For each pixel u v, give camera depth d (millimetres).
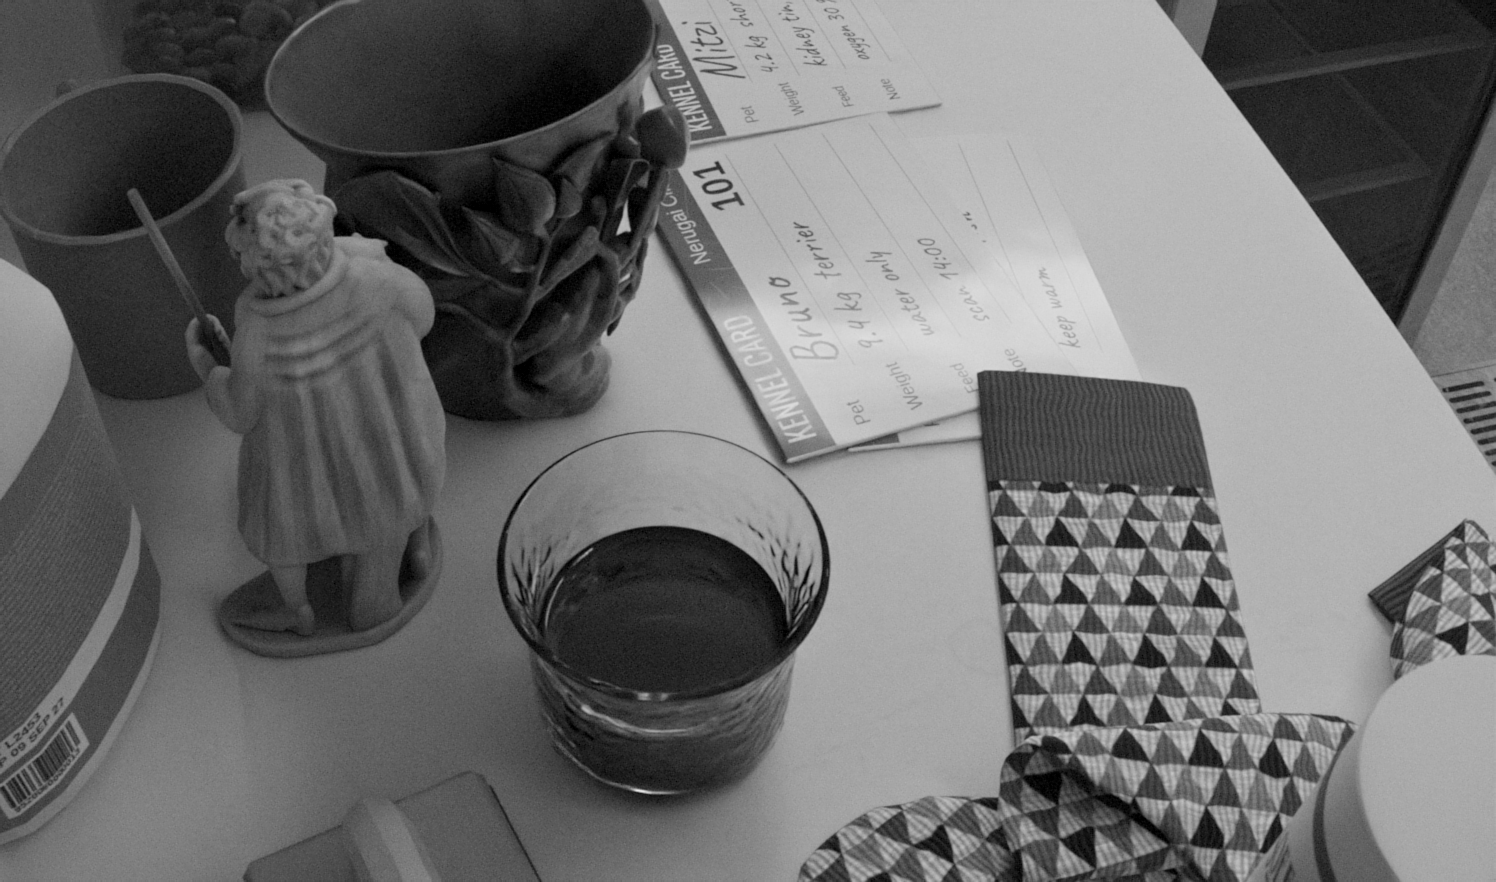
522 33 470
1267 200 596
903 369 522
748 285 544
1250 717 425
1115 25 667
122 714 417
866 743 435
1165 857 402
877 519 486
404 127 471
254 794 414
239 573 461
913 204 576
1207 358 538
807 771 429
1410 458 514
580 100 484
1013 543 478
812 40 642
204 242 467
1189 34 1258
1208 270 568
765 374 517
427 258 428
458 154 401
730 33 643
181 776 416
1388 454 514
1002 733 439
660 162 461
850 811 421
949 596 469
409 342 390
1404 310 1705
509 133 492
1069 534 481
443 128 481
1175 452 504
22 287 348
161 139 508
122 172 513
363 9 448
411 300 382
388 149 466
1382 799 160
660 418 508
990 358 527
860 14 657
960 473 500
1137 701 444
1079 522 485
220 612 444
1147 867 402
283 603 447
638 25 450
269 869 379
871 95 620
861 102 617
